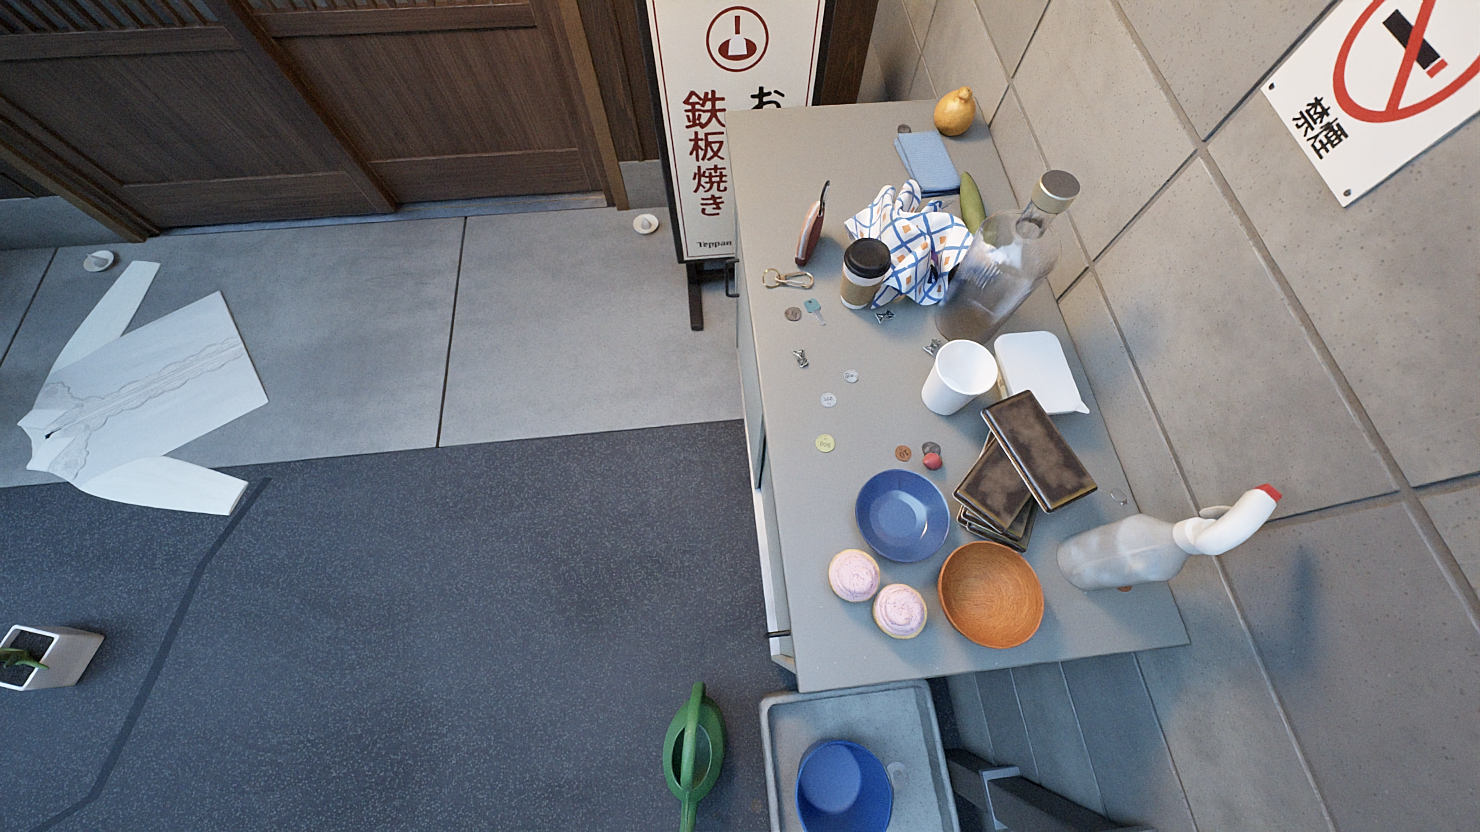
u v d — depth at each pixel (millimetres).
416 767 1355
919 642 642
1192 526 509
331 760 1356
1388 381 440
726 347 1851
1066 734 935
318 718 1391
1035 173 874
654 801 1339
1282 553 538
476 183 2010
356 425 1707
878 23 1507
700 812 1333
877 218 861
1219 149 564
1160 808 733
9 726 1368
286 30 1479
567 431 1716
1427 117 399
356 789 1334
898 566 677
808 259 861
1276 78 499
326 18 1464
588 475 1662
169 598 1495
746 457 1697
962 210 883
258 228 2002
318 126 1692
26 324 1820
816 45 1136
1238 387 568
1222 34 549
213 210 1937
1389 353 438
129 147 1700
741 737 1398
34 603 1482
